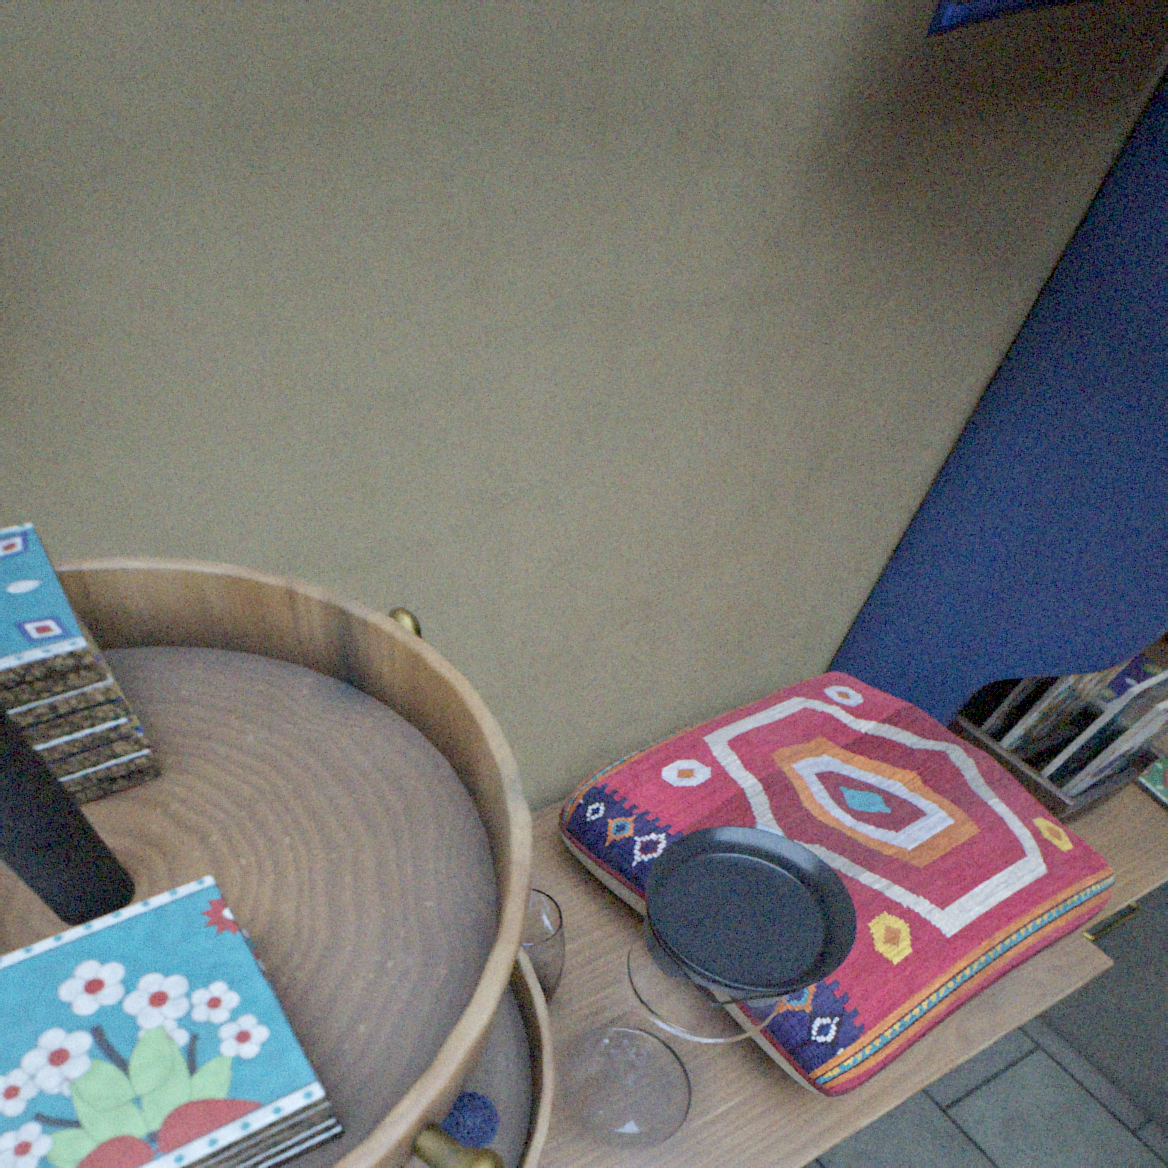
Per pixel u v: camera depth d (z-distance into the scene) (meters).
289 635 0.267
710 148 0.301
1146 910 1.314
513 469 0.375
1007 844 0.472
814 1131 0.505
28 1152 0.145
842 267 0.375
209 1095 0.152
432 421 0.335
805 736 0.543
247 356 0.280
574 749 0.614
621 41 0.260
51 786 0.177
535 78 0.256
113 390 0.268
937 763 0.519
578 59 0.258
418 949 0.213
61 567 0.252
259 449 0.308
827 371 0.425
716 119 0.294
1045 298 0.455
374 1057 0.195
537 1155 0.325
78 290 0.242
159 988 0.165
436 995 0.205
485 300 0.305
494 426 0.351
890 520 0.575
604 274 0.320
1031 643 0.551
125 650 0.280
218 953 0.170
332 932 0.215
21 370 0.251
